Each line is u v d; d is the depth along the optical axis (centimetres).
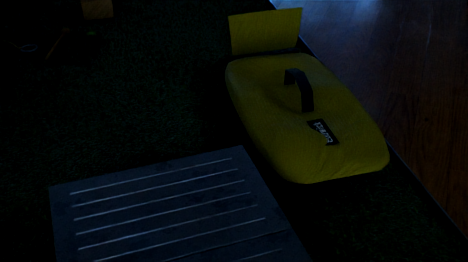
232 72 92.8
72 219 58.0
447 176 150.4
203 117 90.4
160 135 86.6
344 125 79.3
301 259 53.0
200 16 123.3
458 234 68.3
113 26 119.8
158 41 113.5
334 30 226.1
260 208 58.9
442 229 69.4
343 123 79.7
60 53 109.0
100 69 103.6
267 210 58.6
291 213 71.6
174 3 129.6
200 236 55.7
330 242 67.6
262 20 94.9
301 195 74.9
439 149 160.3
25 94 97.4
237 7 127.3
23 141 85.8
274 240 55.1
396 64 202.0
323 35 222.4
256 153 82.4
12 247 67.8
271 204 59.3
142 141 85.2
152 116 91.0
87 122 89.7
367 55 208.0
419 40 217.6
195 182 62.5
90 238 55.7
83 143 85.2
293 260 53.0
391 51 210.4
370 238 68.3
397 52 209.6
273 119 79.5
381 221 70.7
